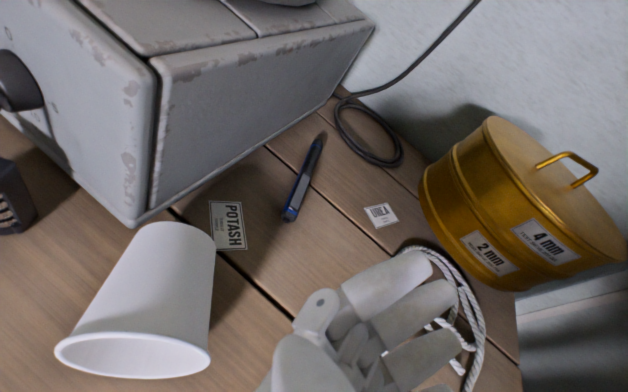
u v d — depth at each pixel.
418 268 0.089
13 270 0.185
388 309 0.099
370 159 0.463
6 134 0.231
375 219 0.390
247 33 0.188
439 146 0.568
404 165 0.519
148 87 0.126
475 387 0.306
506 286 0.326
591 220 0.294
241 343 0.224
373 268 0.092
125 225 0.214
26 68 0.158
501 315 0.399
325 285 0.291
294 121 0.386
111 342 0.181
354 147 0.461
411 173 0.514
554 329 0.658
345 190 0.396
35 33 0.135
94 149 0.170
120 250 0.221
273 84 0.236
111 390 0.175
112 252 0.218
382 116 0.592
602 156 0.452
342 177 0.410
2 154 0.221
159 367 0.187
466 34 0.455
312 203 0.351
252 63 0.184
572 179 0.360
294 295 0.269
